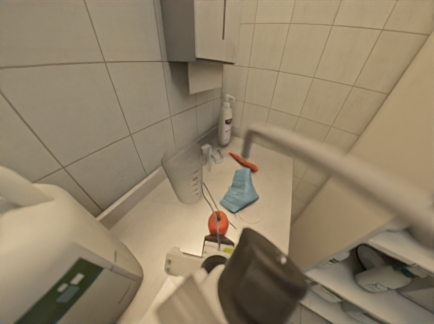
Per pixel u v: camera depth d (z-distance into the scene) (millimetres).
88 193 243
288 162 579
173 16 249
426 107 219
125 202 319
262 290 53
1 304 63
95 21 172
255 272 56
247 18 442
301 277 68
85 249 116
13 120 130
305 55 409
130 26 218
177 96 399
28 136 146
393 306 420
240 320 59
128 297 191
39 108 149
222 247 186
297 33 390
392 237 295
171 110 396
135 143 317
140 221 321
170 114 398
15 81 123
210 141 674
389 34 277
